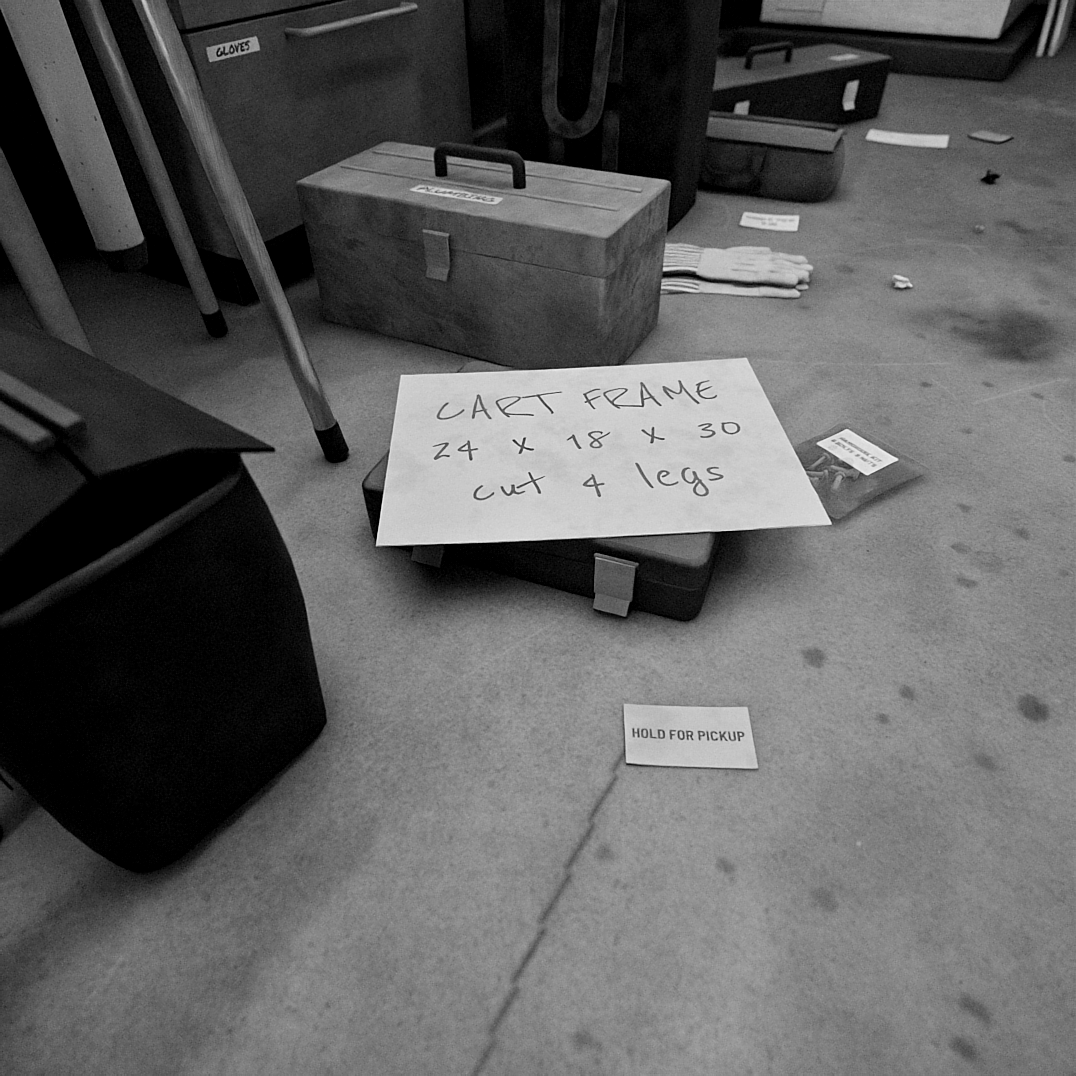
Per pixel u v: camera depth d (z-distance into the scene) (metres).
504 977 0.485
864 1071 0.443
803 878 0.526
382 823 0.563
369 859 0.543
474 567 0.759
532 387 0.860
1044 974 0.478
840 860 0.534
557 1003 0.473
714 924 0.505
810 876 0.527
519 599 0.726
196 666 0.469
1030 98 2.006
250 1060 0.455
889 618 0.697
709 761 0.592
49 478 0.371
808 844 0.543
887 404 0.956
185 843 0.535
